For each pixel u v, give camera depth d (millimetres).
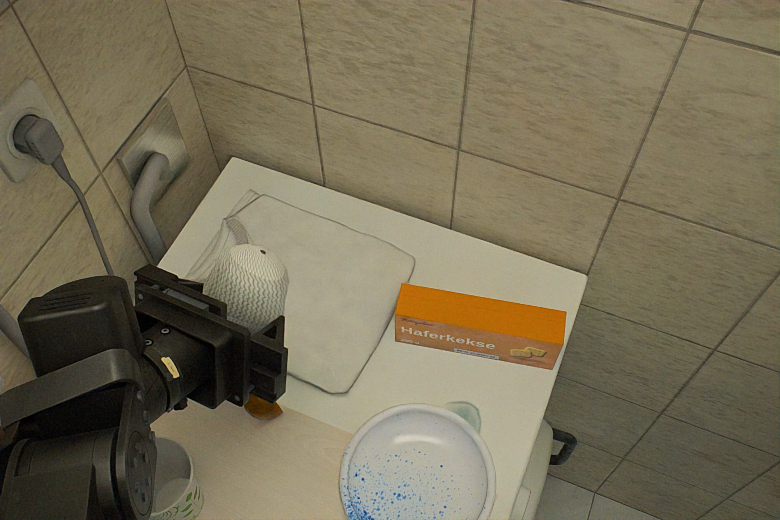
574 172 868
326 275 987
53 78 778
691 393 1163
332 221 1029
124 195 968
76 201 880
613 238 936
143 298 578
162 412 525
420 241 1027
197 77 1016
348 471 824
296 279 985
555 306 970
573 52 732
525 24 728
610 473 1552
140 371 507
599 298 1055
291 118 1005
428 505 826
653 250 924
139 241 1038
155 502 835
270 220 1034
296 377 914
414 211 1065
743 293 921
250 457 867
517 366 926
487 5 728
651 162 807
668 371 1138
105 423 457
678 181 814
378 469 848
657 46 689
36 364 450
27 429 453
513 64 775
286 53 903
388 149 974
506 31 744
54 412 449
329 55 876
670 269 940
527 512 1001
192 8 906
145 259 1069
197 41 953
